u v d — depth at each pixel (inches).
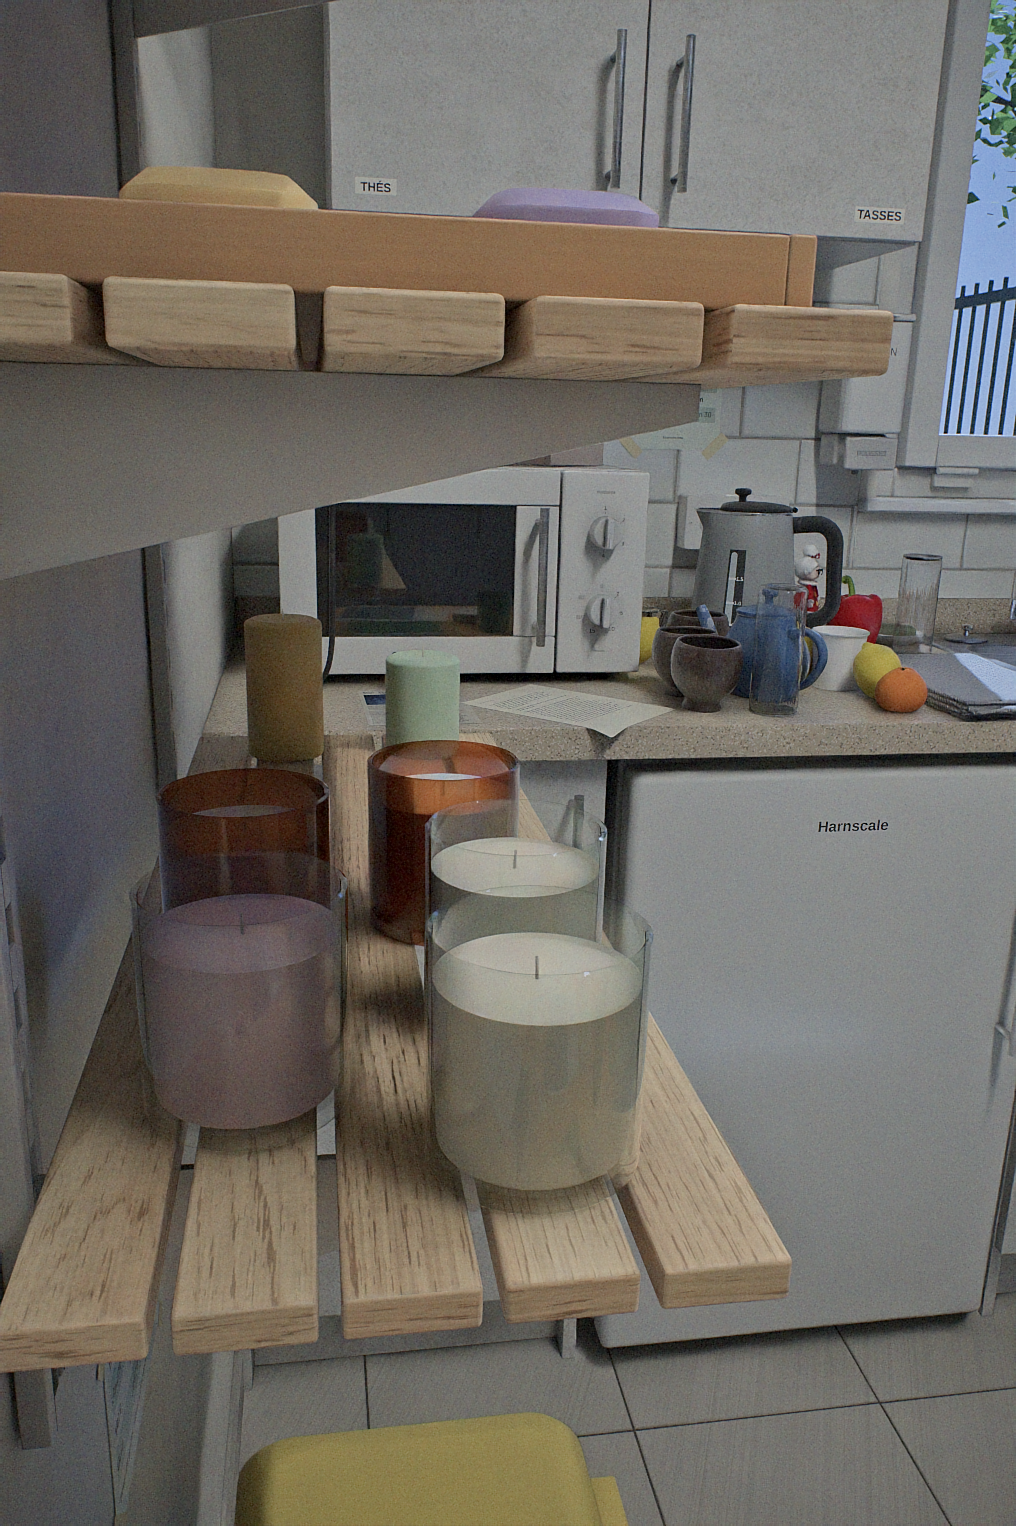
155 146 38.82
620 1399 61.59
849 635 59.98
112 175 30.05
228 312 11.17
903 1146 61.96
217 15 30.71
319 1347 63.36
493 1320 64.66
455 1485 36.00
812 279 12.71
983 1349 65.63
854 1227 62.93
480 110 56.02
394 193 56.42
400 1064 19.79
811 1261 63.11
